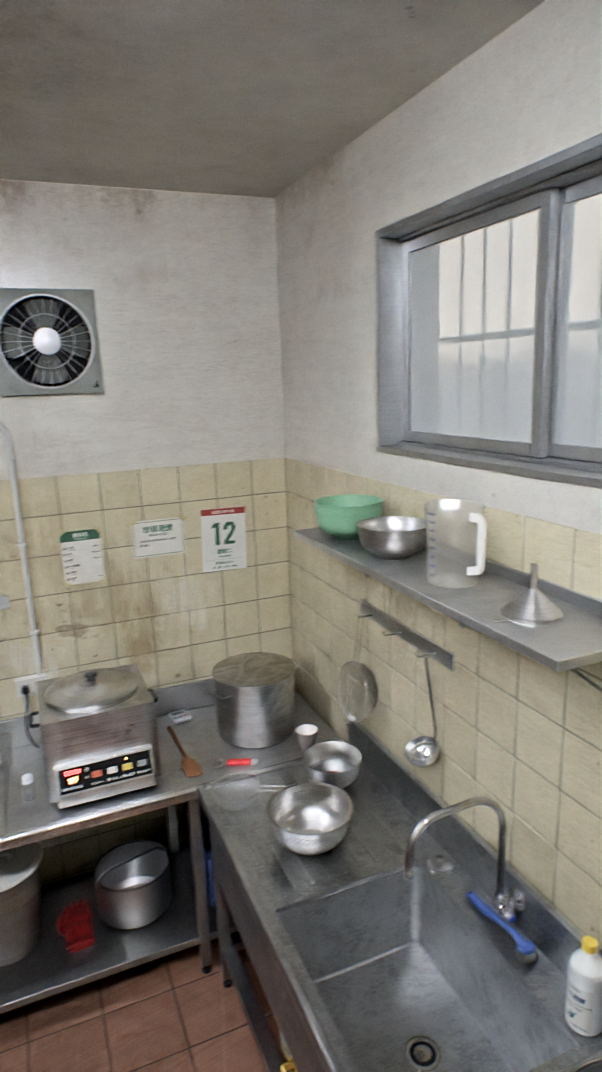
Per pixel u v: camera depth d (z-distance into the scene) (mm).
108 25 1342
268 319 2745
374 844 2031
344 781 2244
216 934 2551
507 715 1696
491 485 1643
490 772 1793
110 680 2430
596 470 1414
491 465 1624
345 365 2272
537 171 1377
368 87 1674
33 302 2347
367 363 2132
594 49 1222
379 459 2137
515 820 1718
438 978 1885
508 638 1271
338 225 2196
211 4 1281
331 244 2258
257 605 2983
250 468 2844
